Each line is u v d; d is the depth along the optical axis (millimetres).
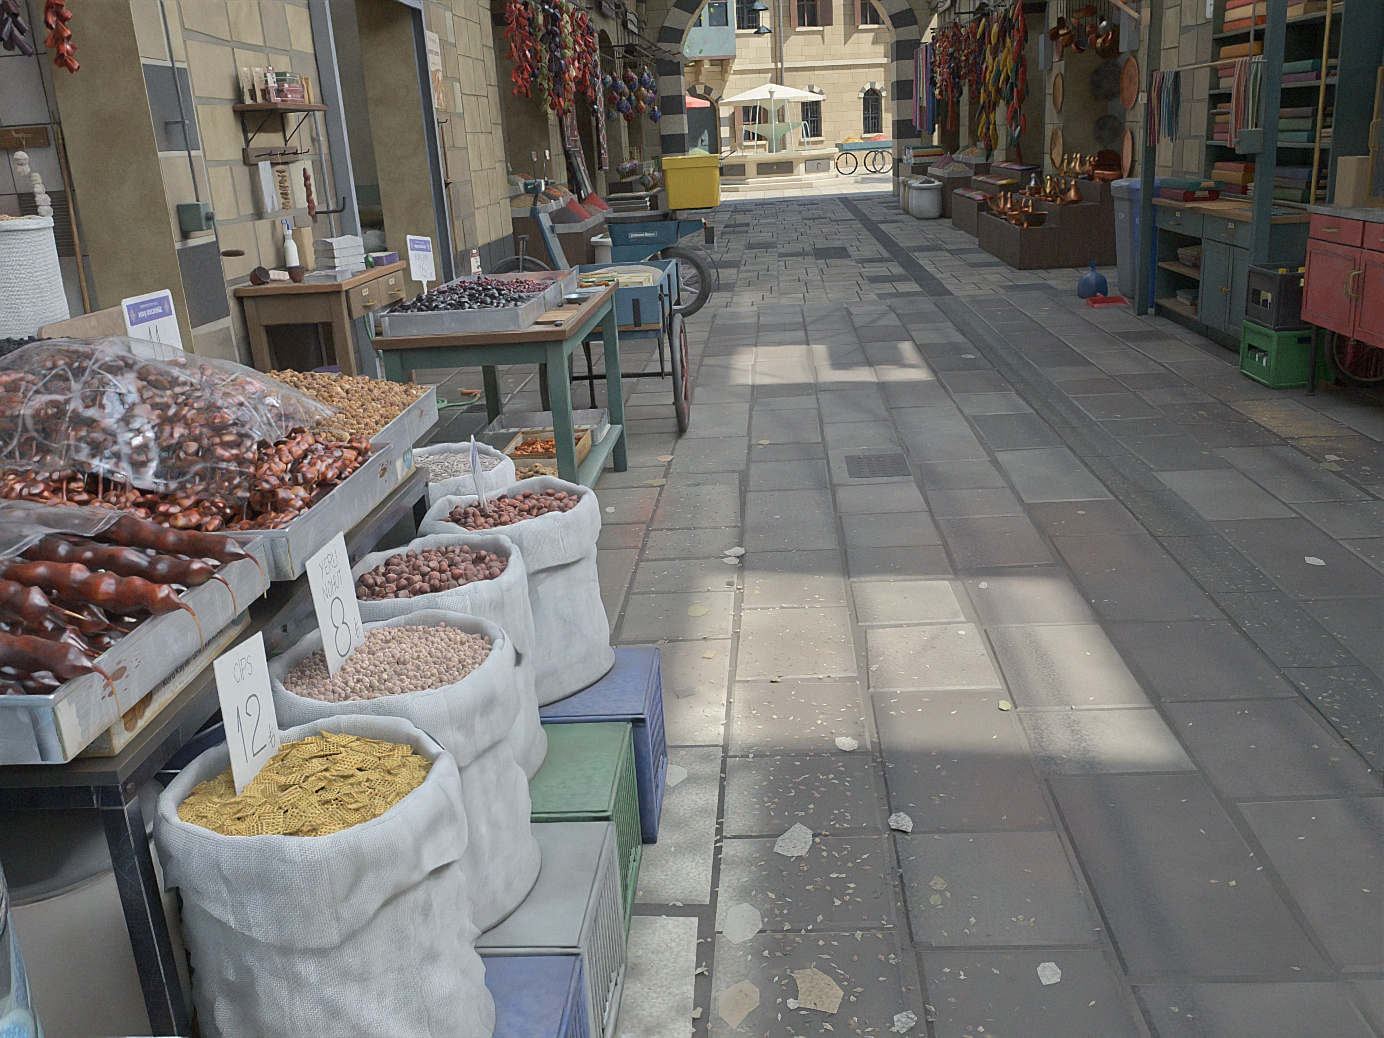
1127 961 1966
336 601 1680
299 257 5820
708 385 6683
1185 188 7304
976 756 2627
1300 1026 1805
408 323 3702
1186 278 7900
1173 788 2457
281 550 1563
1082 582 3557
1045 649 3128
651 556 4010
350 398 2188
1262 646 3067
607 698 2364
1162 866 2206
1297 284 5625
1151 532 3952
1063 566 3705
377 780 1370
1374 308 4845
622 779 2113
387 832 1274
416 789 1320
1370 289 4872
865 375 6683
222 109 5213
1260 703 2780
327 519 1694
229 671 1376
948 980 1948
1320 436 4940
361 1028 1318
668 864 2304
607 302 4732
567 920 1696
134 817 1303
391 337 3700
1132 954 1981
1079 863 2237
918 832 2368
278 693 1595
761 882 2235
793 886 2217
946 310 8775
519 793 1810
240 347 5294
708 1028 1875
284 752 1447
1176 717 2740
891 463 4911
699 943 2084
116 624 1353
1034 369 6559
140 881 1312
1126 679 2937
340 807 1324
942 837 2338
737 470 4975
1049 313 8358
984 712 2820
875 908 2139
